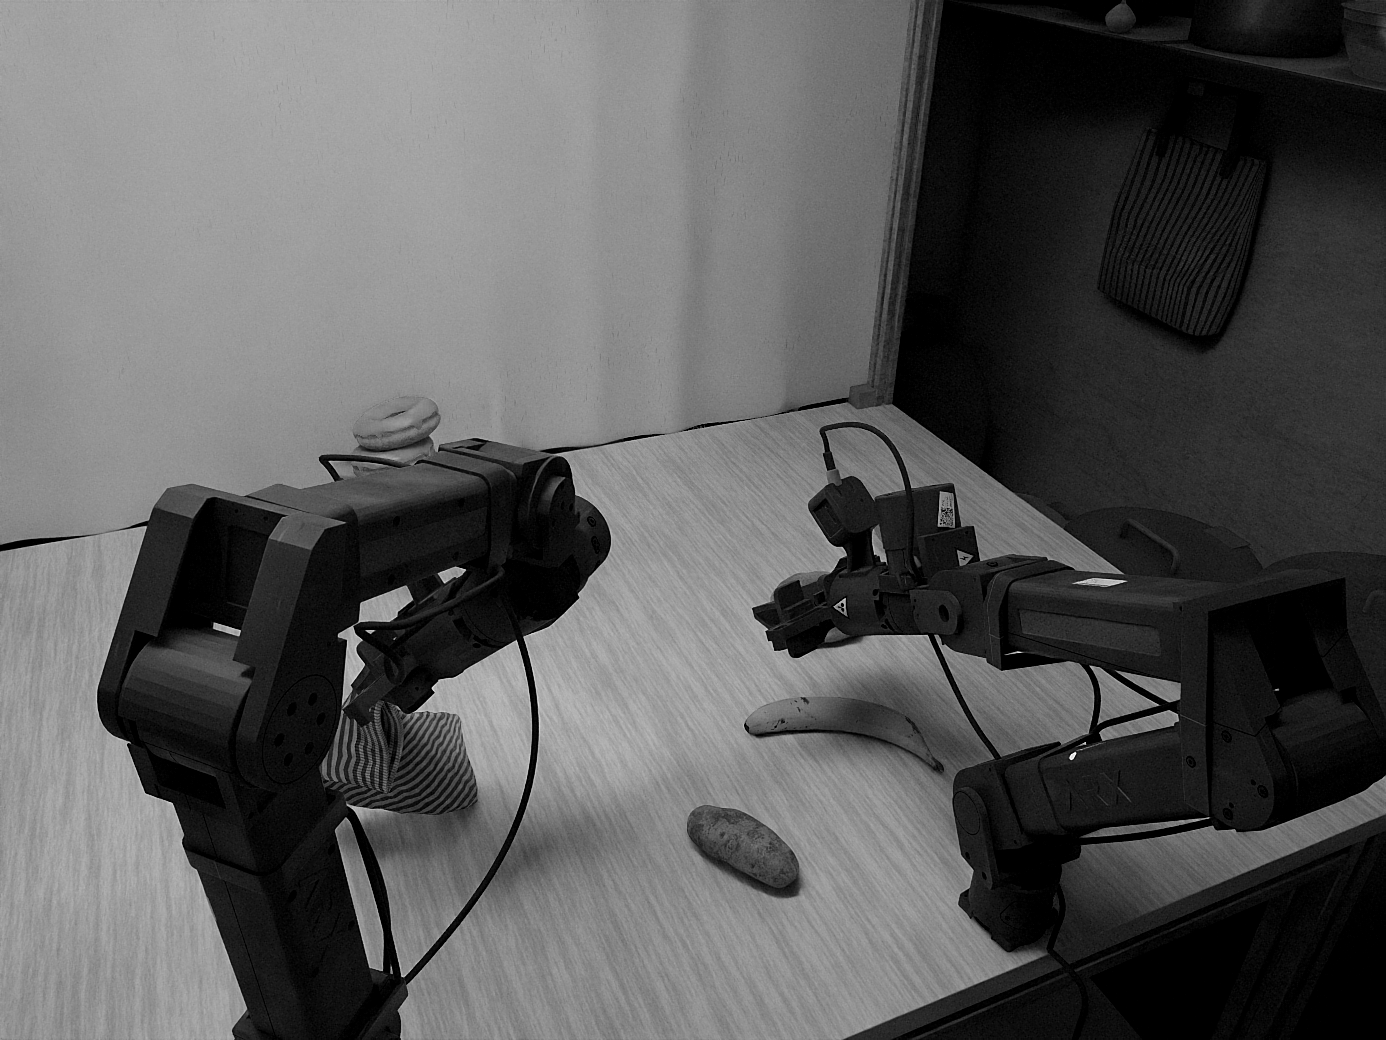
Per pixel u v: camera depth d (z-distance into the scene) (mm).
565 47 1256
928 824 938
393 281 1306
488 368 1394
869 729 1017
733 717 1047
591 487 1416
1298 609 610
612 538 1313
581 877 880
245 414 1312
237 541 494
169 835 906
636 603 1201
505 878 877
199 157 1161
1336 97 1339
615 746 1009
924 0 1364
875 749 1015
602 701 1062
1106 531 1770
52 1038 751
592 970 808
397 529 551
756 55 1347
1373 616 1394
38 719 1020
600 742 1013
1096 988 1445
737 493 1413
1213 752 576
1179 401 2053
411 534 565
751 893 871
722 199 1425
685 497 1400
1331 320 1740
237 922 548
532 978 801
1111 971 1745
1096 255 2181
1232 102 1834
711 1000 789
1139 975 1740
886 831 930
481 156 1268
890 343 1606
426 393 1384
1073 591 683
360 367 1341
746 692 1079
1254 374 1891
